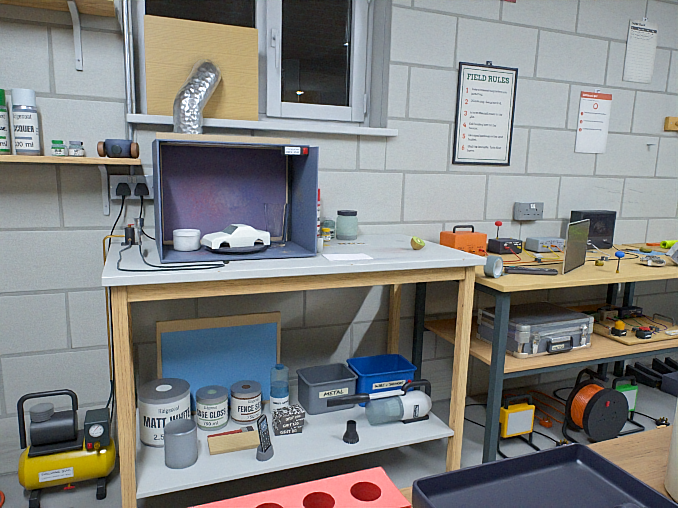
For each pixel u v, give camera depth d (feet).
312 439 5.791
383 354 7.710
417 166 7.362
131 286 4.439
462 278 5.729
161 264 4.804
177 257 4.964
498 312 5.848
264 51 6.841
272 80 6.877
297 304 7.051
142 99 6.399
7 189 5.552
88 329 6.105
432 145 7.392
